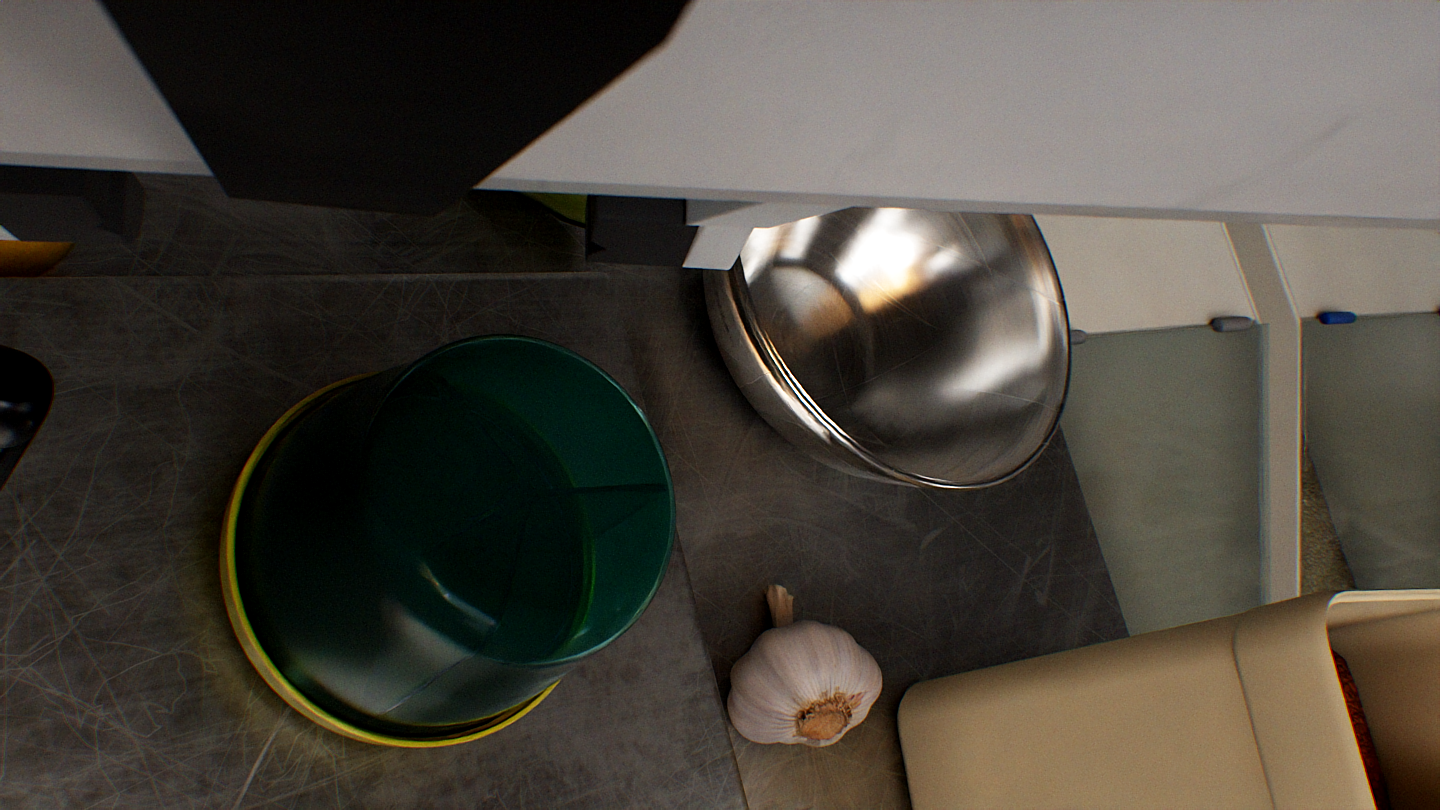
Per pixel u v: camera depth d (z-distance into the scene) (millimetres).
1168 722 496
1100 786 518
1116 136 76
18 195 113
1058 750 534
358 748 383
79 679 349
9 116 73
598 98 71
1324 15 63
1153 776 499
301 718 377
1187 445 1109
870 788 591
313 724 379
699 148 77
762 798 558
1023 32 64
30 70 67
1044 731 540
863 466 555
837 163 80
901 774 604
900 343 679
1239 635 476
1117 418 1159
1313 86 70
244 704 370
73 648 351
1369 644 590
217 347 397
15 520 353
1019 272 666
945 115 73
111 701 352
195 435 386
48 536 356
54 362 371
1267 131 76
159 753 354
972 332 675
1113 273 963
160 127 74
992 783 560
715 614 574
